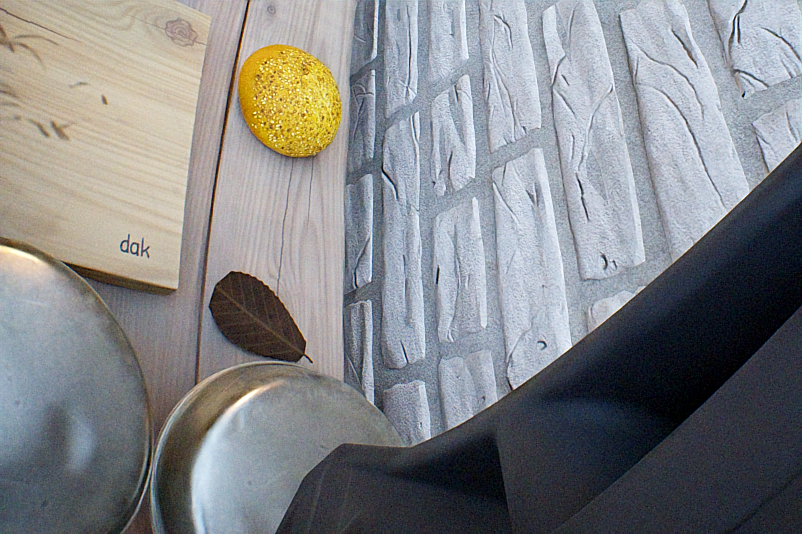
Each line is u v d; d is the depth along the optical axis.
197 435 0.200
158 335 0.276
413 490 0.064
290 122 0.370
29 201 0.234
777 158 0.324
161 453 0.197
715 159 0.345
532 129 0.448
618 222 0.372
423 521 0.057
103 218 0.263
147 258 0.273
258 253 0.345
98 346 0.180
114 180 0.276
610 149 0.397
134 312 0.271
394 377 0.446
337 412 0.246
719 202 0.334
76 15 0.291
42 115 0.255
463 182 0.475
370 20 0.667
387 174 0.542
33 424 0.146
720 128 0.350
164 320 0.282
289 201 0.379
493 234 0.436
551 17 0.480
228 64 0.386
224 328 0.301
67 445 0.153
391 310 0.472
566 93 0.440
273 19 0.432
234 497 0.191
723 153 0.343
